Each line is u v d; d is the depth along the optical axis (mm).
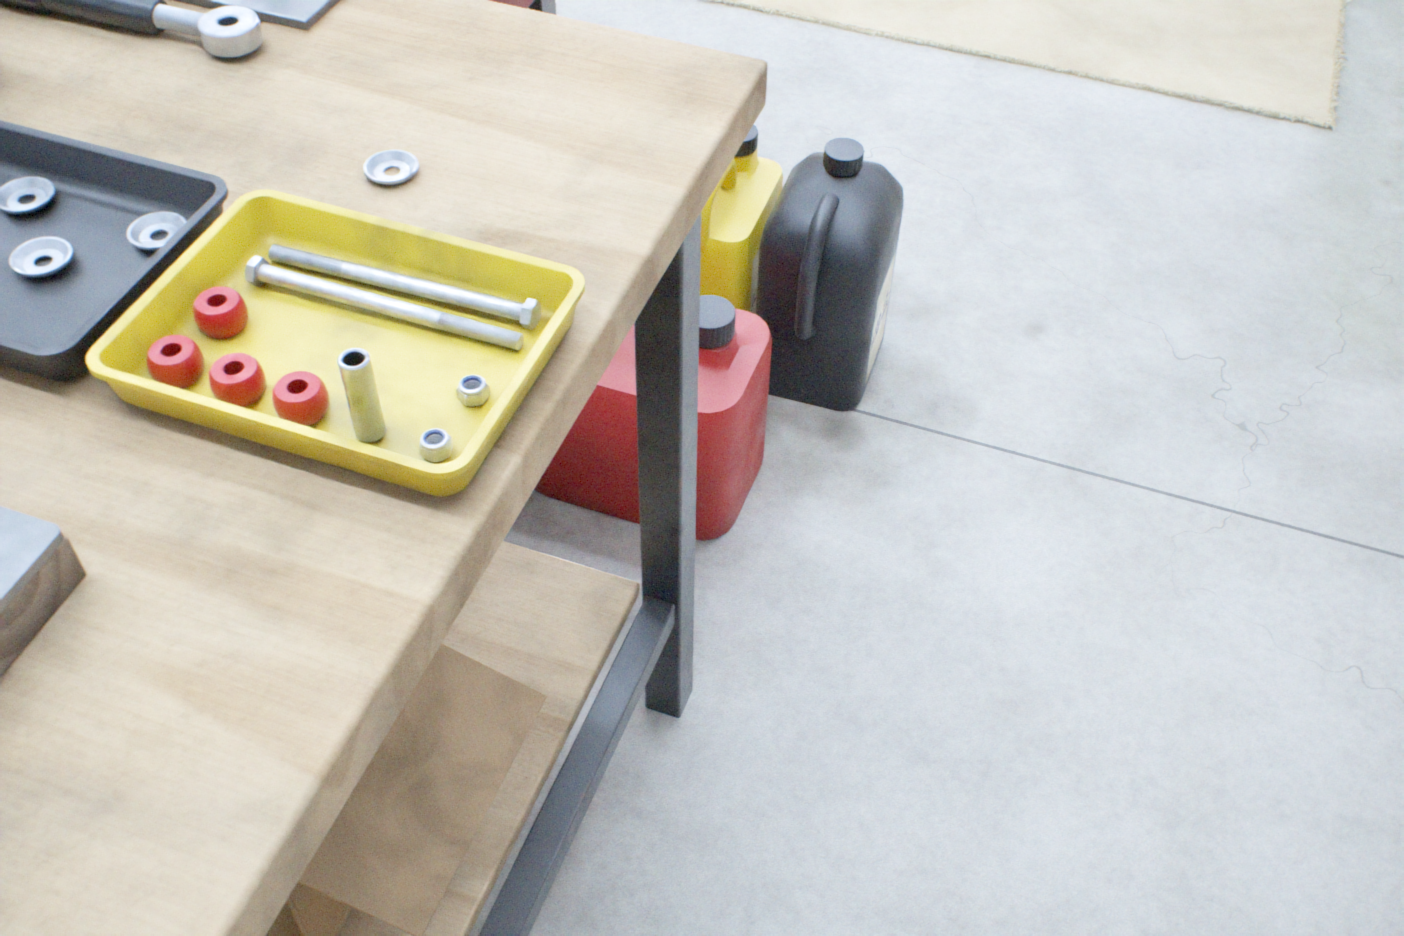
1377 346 1836
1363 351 1828
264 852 531
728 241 1621
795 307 1627
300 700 577
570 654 1220
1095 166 2095
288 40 919
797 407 1737
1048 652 1495
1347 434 1725
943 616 1524
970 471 1670
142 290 720
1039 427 1722
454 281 747
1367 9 2425
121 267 756
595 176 825
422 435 661
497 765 1012
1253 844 1347
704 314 1439
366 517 644
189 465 663
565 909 1289
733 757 1400
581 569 1283
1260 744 1423
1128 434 1717
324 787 558
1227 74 2264
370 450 632
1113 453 1695
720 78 899
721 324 1429
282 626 602
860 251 1554
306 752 560
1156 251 1961
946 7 2389
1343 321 1868
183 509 645
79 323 725
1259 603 1545
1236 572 1574
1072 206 2027
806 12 2368
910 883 1313
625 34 932
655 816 1355
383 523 642
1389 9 2426
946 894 1306
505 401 655
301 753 560
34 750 558
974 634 1509
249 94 875
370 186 814
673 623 1296
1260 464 1687
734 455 1500
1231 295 1899
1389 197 2057
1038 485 1657
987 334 1836
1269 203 2041
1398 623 1530
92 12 911
